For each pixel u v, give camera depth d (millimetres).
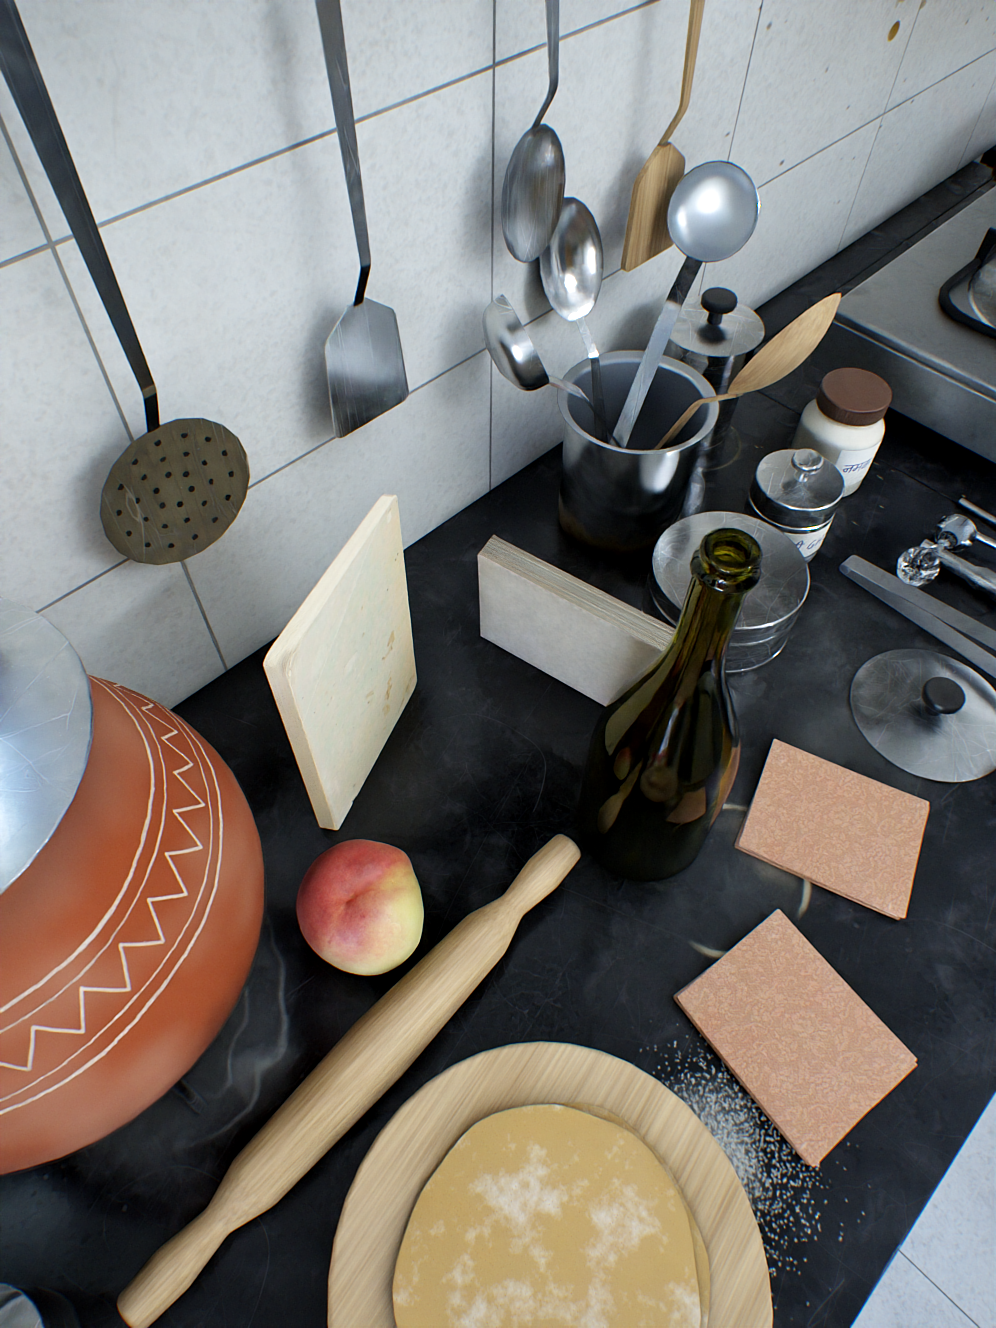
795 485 746
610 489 726
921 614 764
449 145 565
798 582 698
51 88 389
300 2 444
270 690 710
